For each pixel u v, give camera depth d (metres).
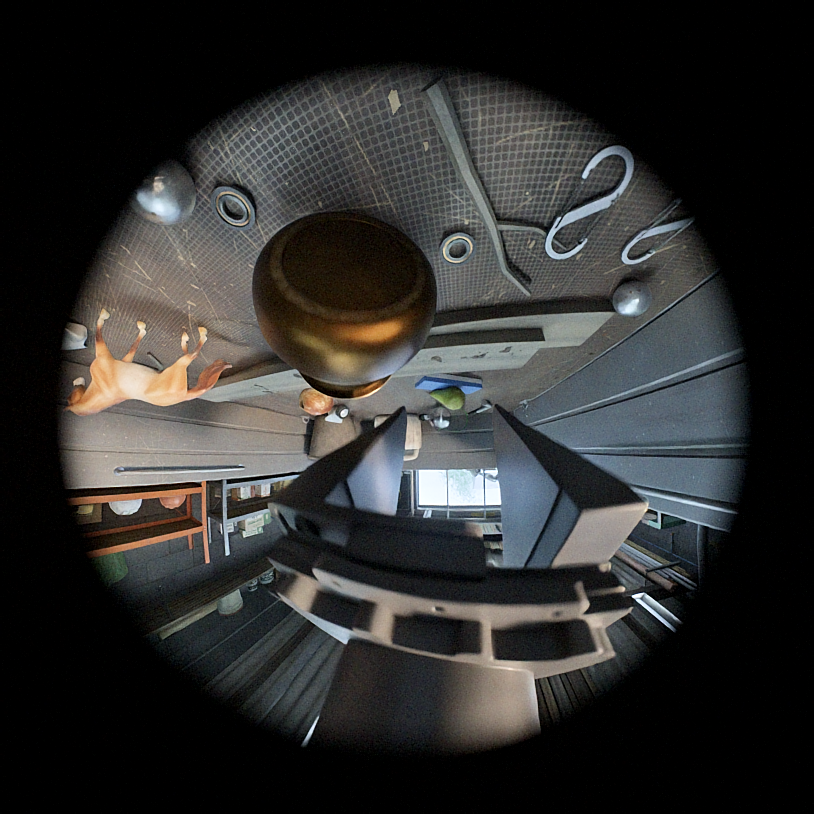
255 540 1.805
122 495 0.603
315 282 0.082
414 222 0.118
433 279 0.109
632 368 0.235
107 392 0.118
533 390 0.585
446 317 0.230
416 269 0.102
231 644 1.097
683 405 0.147
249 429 0.706
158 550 0.868
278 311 0.077
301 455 1.004
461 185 0.089
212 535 1.348
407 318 0.097
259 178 0.072
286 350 0.092
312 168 0.074
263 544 1.894
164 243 0.086
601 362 0.313
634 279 0.129
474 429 1.016
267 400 0.643
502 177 0.080
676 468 0.155
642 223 0.077
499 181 0.083
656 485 0.186
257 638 1.379
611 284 0.145
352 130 0.057
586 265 0.133
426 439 1.079
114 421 0.262
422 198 0.100
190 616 0.803
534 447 0.057
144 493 0.728
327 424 0.901
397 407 0.829
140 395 0.146
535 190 0.083
